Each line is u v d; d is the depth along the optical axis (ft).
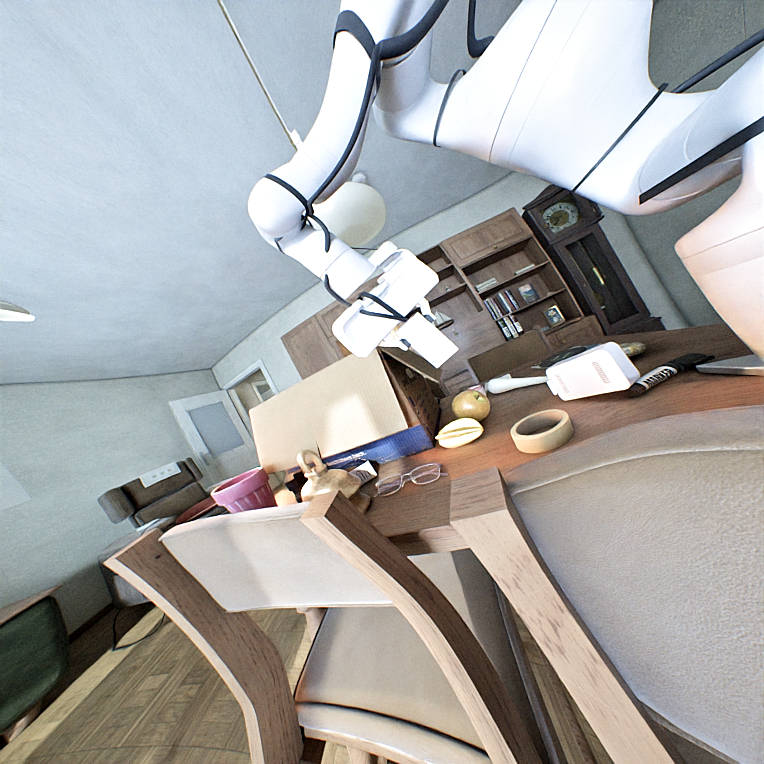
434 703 0.943
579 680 0.356
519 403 1.747
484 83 0.802
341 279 1.034
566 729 1.565
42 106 2.733
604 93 0.743
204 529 0.830
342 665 1.165
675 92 0.817
